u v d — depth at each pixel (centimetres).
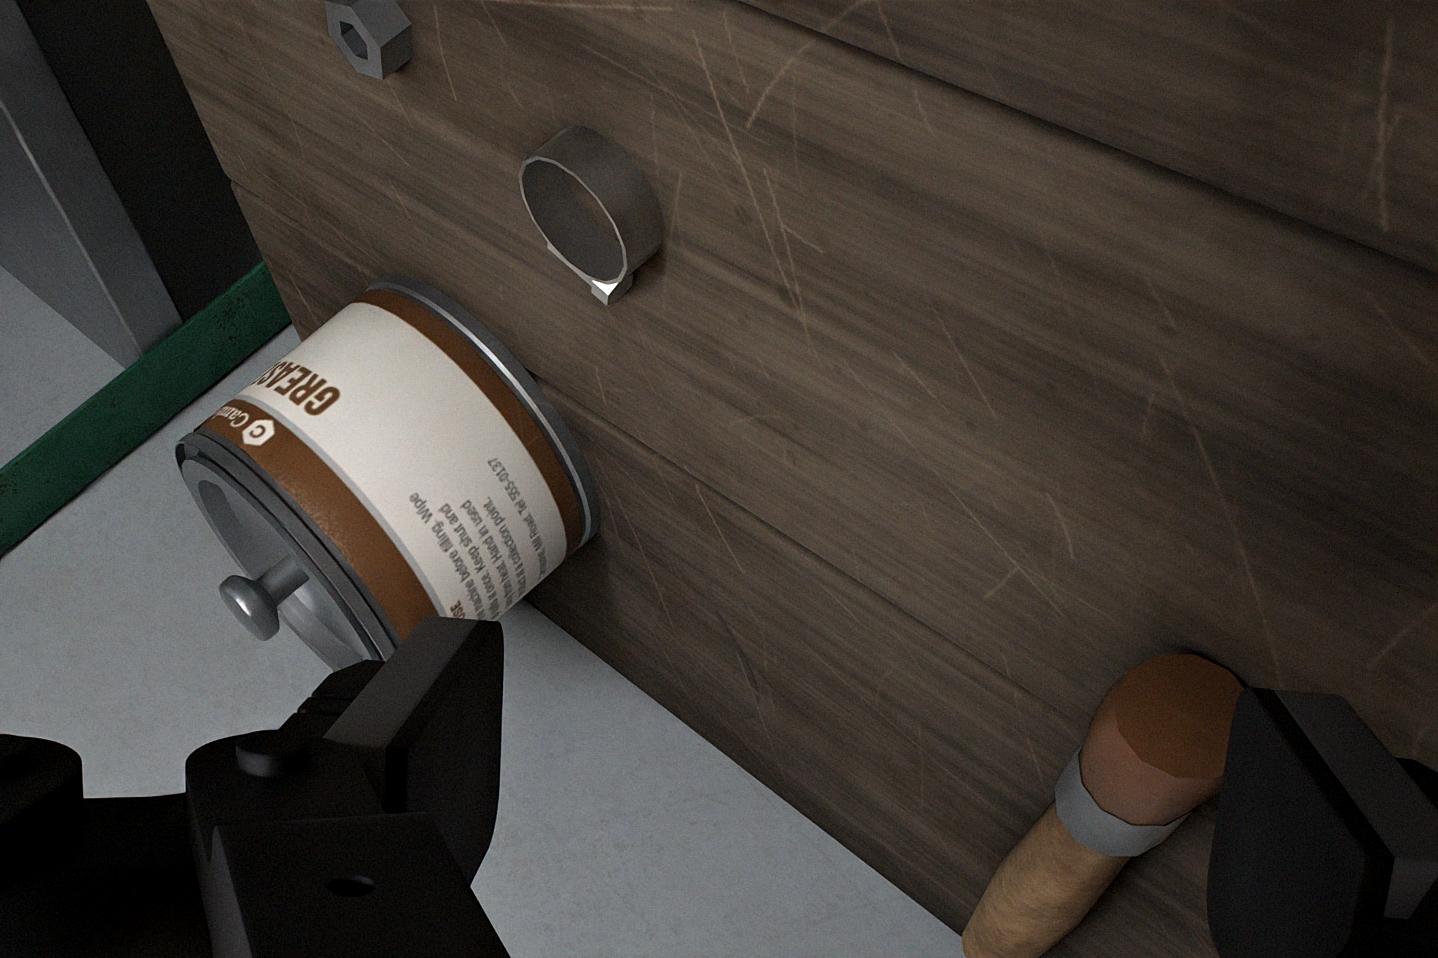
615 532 49.8
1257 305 23.9
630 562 50.5
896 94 26.9
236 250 79.5
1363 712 28.0
